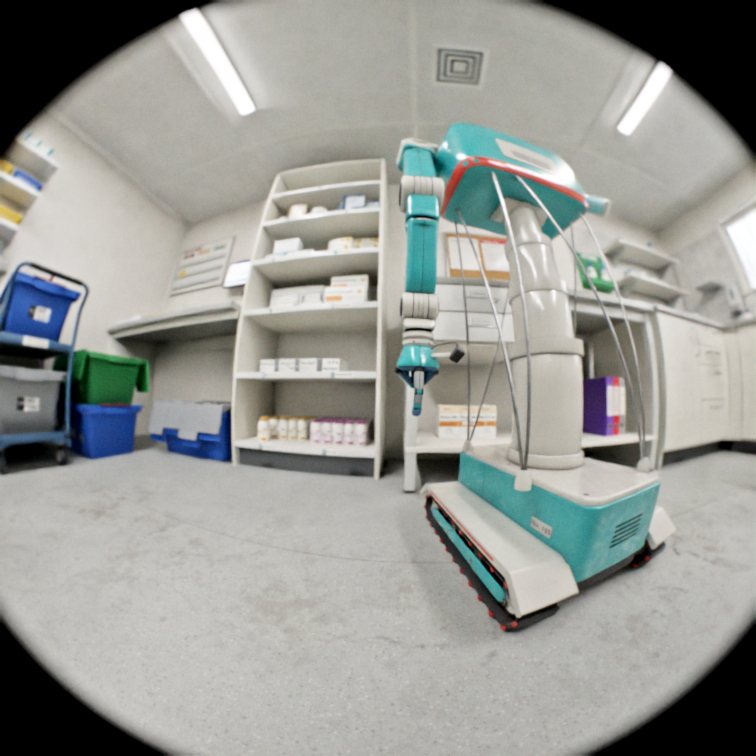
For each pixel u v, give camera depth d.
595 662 0.108
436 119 0.904
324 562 0.430
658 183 0.769
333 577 0.381
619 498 0.239
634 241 1.338
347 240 1.147
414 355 0.429
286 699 0.112
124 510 0.451
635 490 0.244
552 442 0.402
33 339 0.421
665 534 0.239
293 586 0.341
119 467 0.753
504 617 0.242
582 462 0.399
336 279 1.242
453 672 0.162
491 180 0.408
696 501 0.380
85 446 0.737
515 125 0.831
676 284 1.264
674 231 1.090
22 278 0.314
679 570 0.187
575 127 0.682
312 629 0.243
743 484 0.296
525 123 0.792
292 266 1.226
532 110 0.674
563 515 0.273
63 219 0.572
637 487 0.246
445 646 0.211
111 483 0.584
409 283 0.429
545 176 0.387
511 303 0.510
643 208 1.108
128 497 0.530
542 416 0.418
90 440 0.743
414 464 0.870
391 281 1.507
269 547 0.462
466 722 0.080
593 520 0.231
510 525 0.372
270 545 0.471
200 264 1.656
